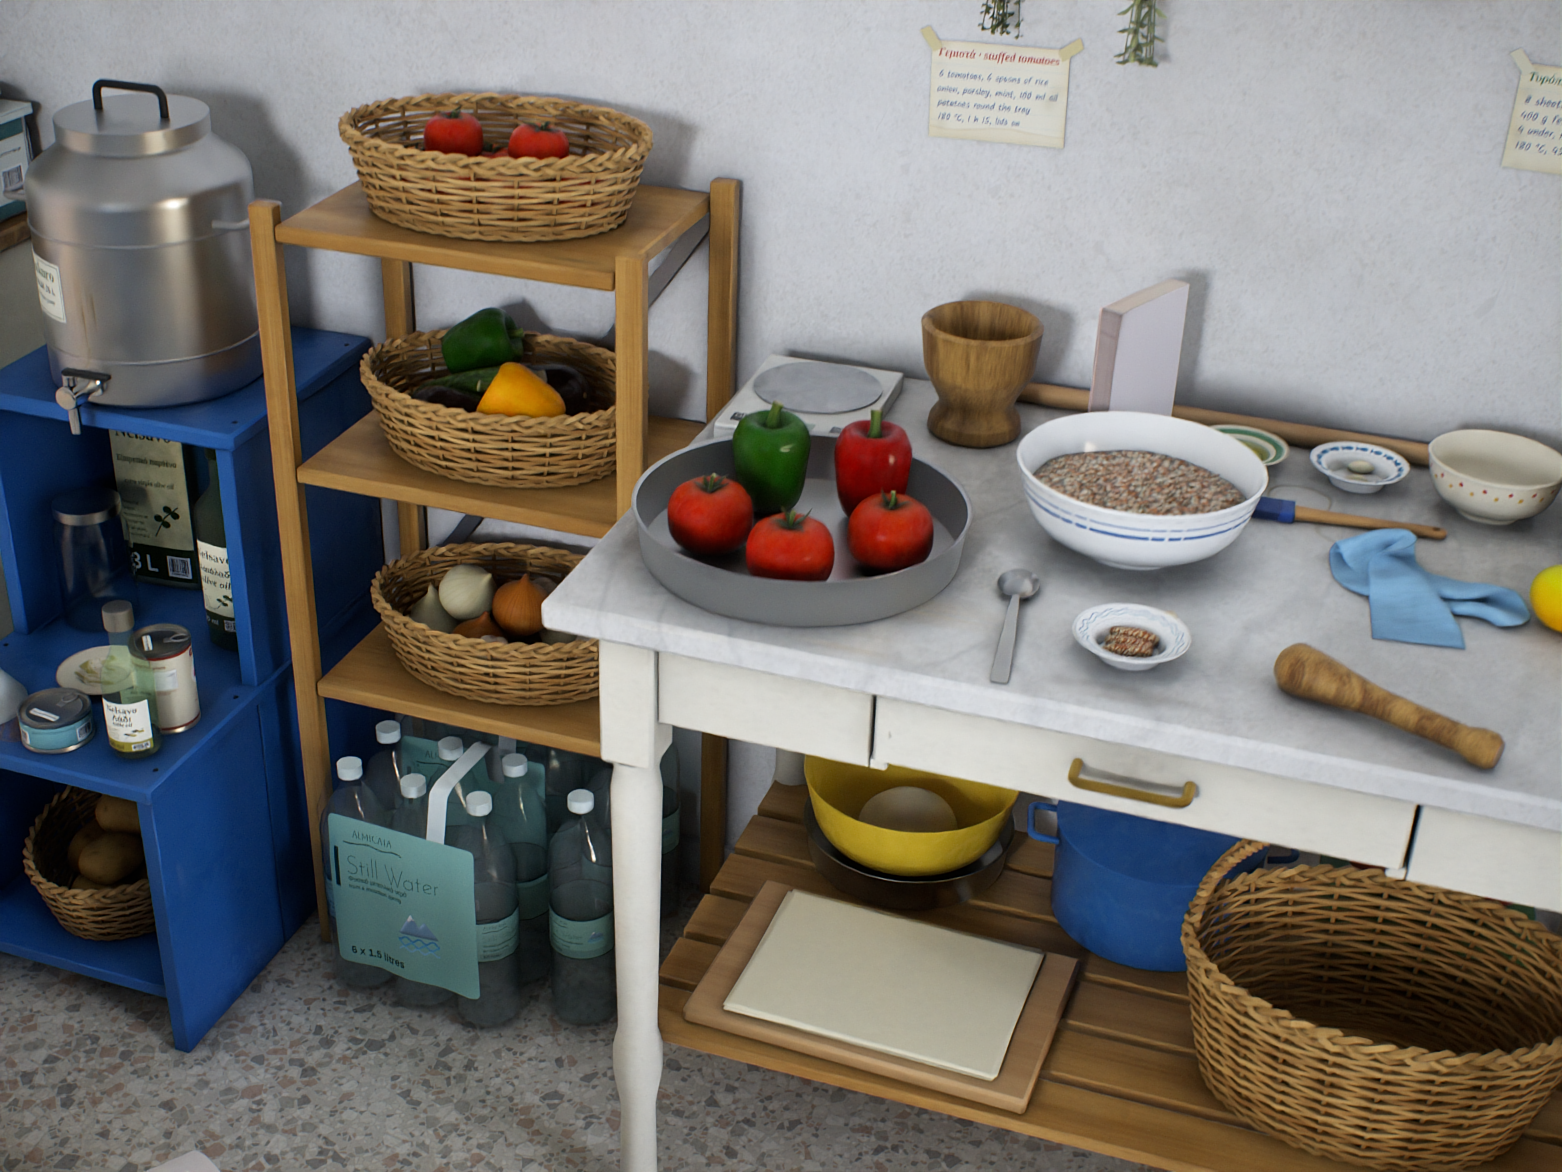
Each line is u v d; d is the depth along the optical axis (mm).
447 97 2266
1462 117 1984
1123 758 1740
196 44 2428
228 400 2346
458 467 2251
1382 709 1650
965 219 2206
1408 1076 1882
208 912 2413
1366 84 2000
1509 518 1983
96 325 2263
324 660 2581
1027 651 1764
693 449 2000
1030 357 2096
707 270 2339
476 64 2316
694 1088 2405
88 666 2440
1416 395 2128
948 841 2266
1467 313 2071
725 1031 2126
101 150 2204
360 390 2542
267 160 2470
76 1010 2492
